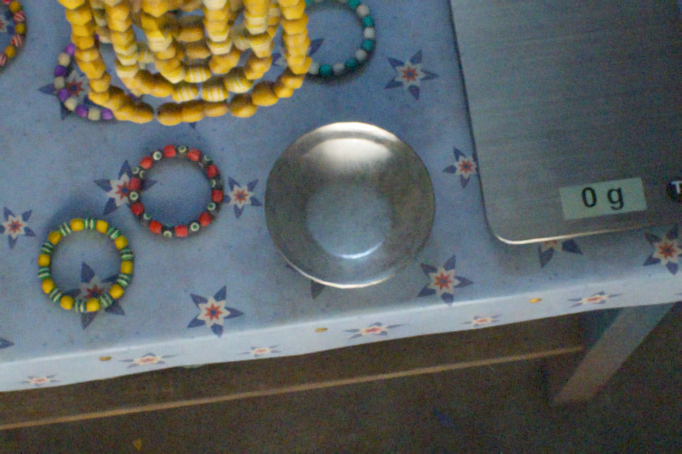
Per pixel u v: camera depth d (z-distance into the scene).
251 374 1.691
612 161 1.231
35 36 1.268
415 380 1.997
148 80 0.535
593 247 1.232
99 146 1.247
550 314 1.281
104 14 0.519
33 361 1.207
